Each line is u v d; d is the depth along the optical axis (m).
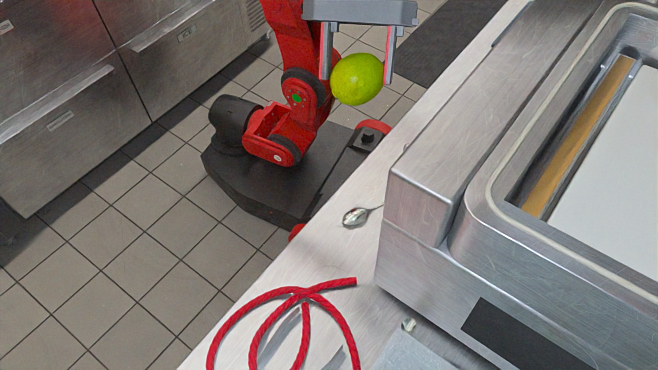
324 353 0.672
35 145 1.597
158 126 2.133
